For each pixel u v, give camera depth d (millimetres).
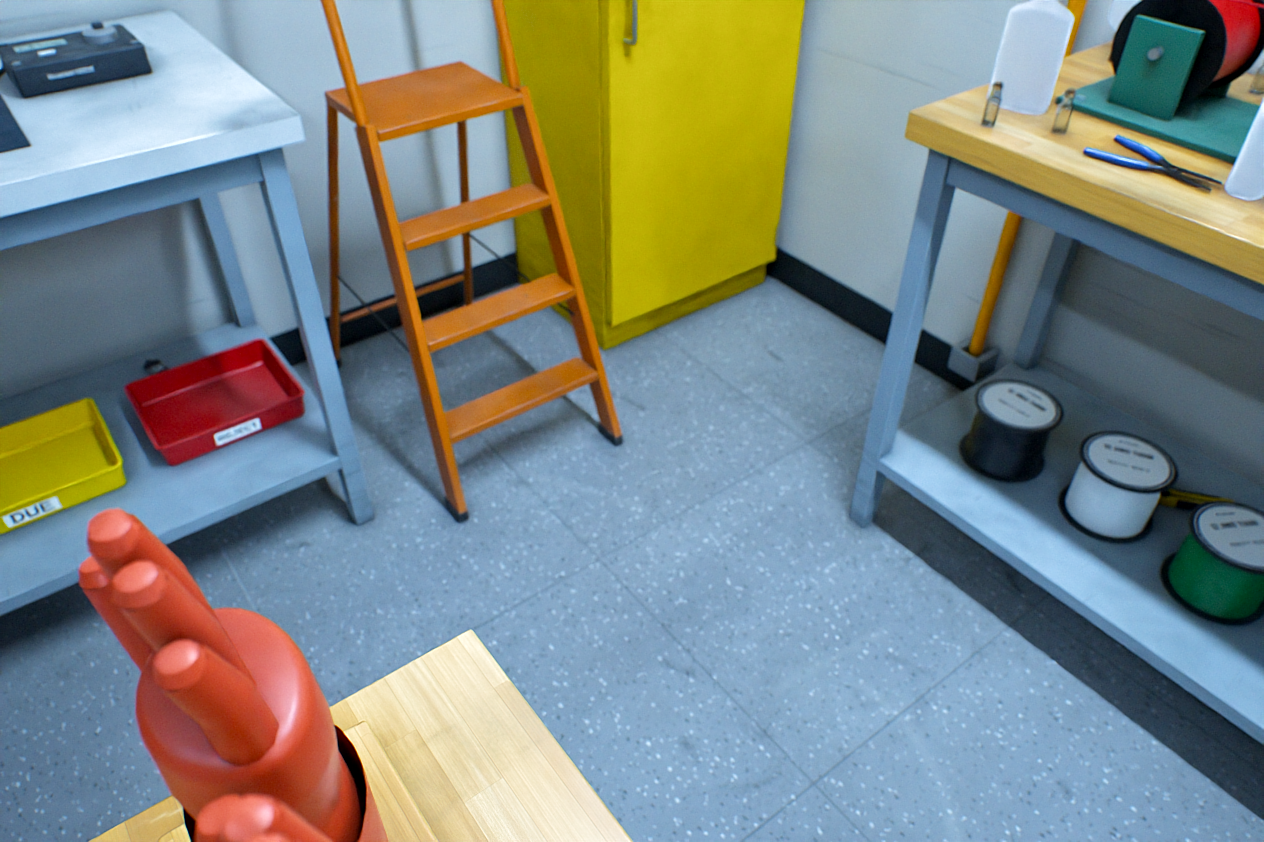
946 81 2049
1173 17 1329
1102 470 1633
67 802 1499
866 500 1928
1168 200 1196
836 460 2143
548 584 1854
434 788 571
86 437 1891
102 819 1477
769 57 2246
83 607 1807
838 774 1539
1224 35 1286
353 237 2348
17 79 1441
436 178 2406
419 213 2429
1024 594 1837
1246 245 1115
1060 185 1278
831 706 1639
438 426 1888
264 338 2173
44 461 1834
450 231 1795
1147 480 1614
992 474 1811
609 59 1964
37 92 1465
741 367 2423
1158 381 1918
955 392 2343
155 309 2134
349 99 1661
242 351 2054
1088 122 1397
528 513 2008
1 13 1682
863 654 1725
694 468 2121
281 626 1772
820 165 2451
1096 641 1749
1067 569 1626
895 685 1673
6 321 1953
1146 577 1612
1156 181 1239
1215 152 1293
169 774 356
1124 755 1567
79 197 1293
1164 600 1573
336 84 2121
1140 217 1206
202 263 2145
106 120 1395
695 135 2229
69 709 1632
